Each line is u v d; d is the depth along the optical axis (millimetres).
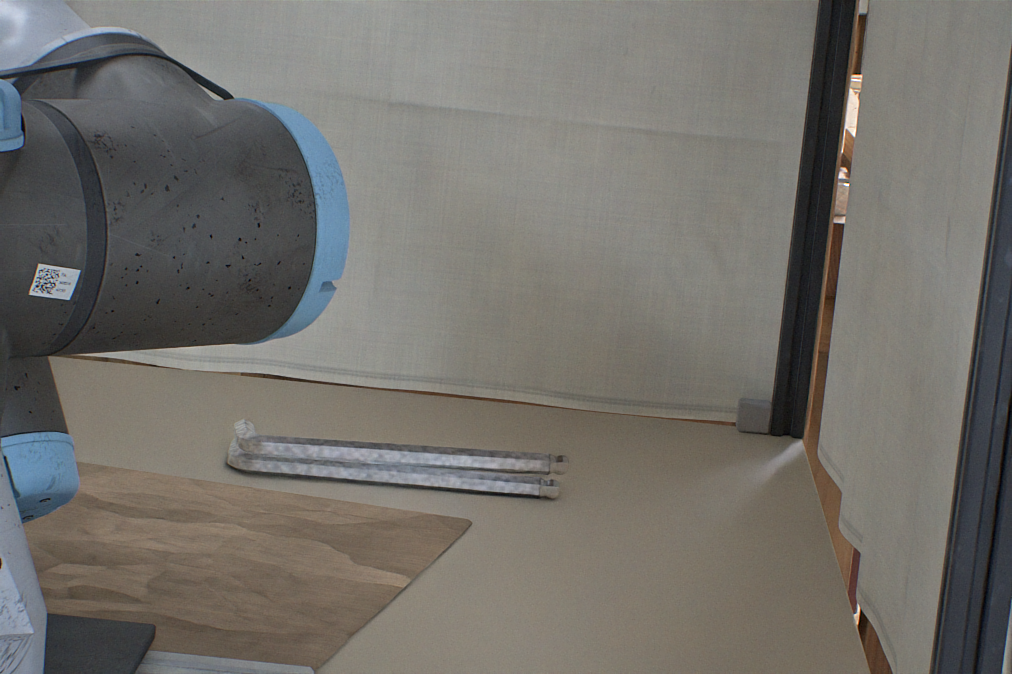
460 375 1773
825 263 2413
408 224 1753
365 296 1762
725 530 1498
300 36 1736
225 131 1045
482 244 1756
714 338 1764
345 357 1770
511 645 1252
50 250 978
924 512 1193
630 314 1756
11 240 967
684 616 1326
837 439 1640
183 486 1469
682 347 1762
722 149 1739
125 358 1779
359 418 1678
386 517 1448
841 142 2394
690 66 1726
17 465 1148
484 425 1694
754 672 1249
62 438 1167
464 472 1521
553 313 1760
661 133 1734
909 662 1195
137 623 1100
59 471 1160
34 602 1004
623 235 1746
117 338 1026
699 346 1763
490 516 1477
